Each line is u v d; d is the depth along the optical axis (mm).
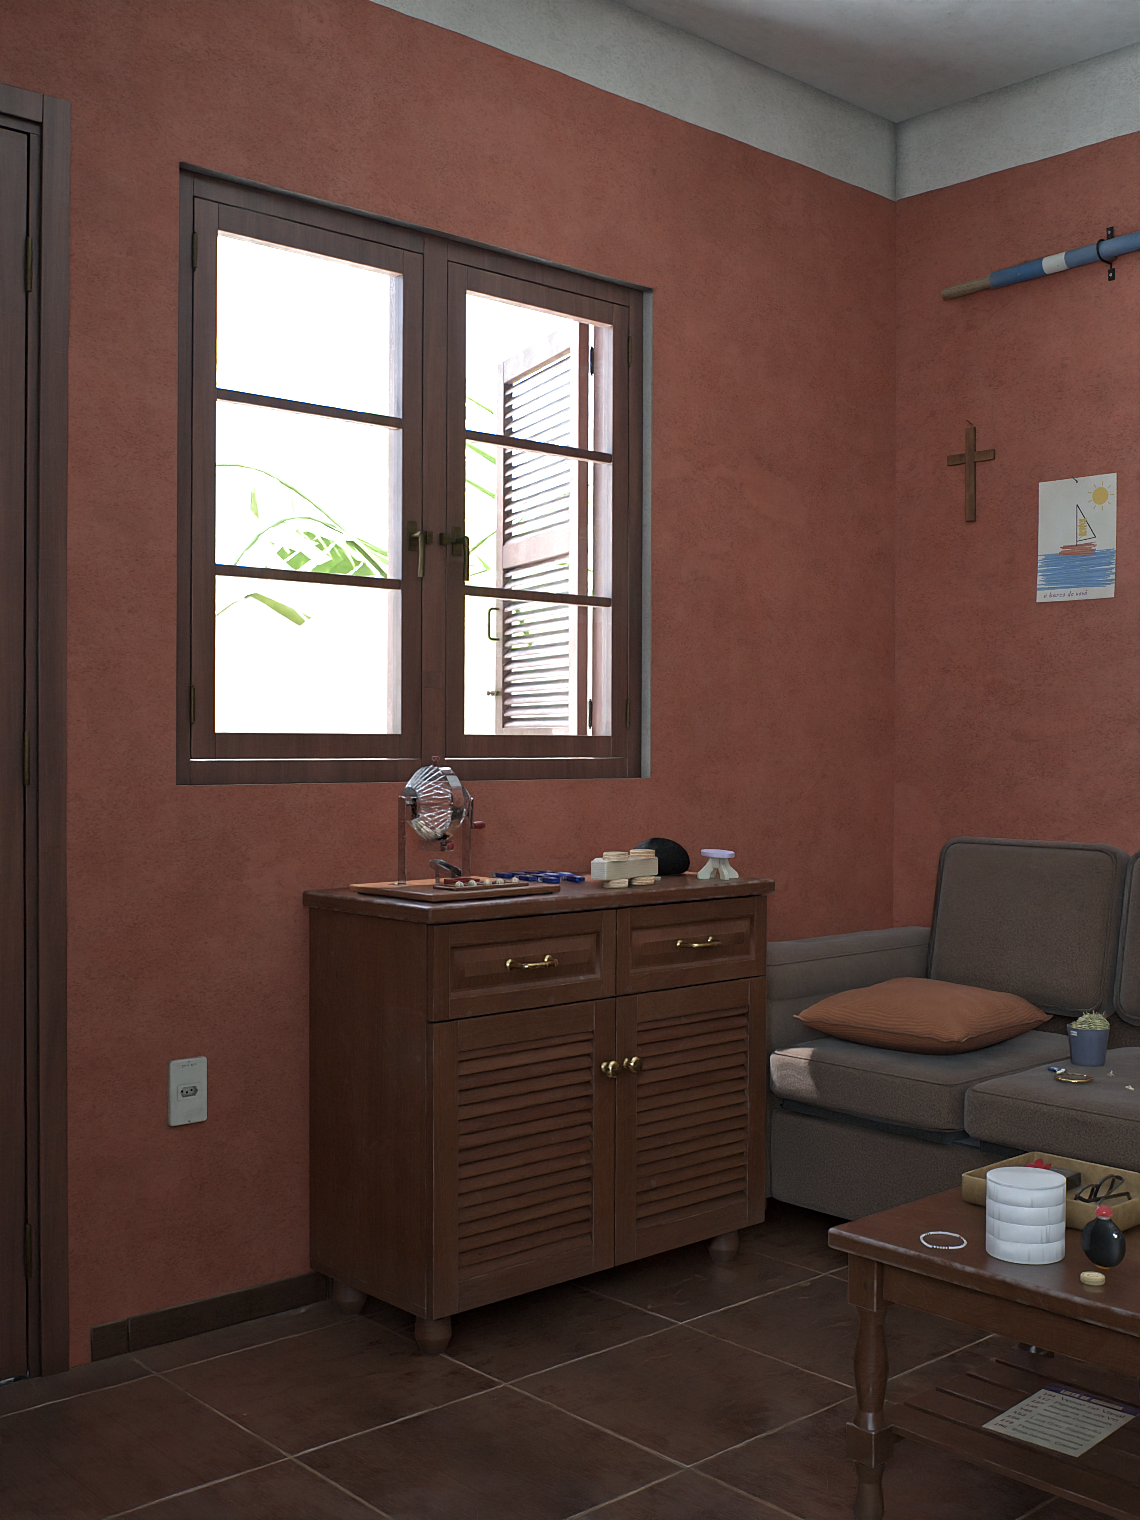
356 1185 2917
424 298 3261
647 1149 3103
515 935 2868
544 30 3428
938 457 4179
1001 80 3982
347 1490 2299
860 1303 2166
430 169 3230
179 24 2849
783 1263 3323
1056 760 3928
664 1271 3271
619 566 3639
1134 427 3769
